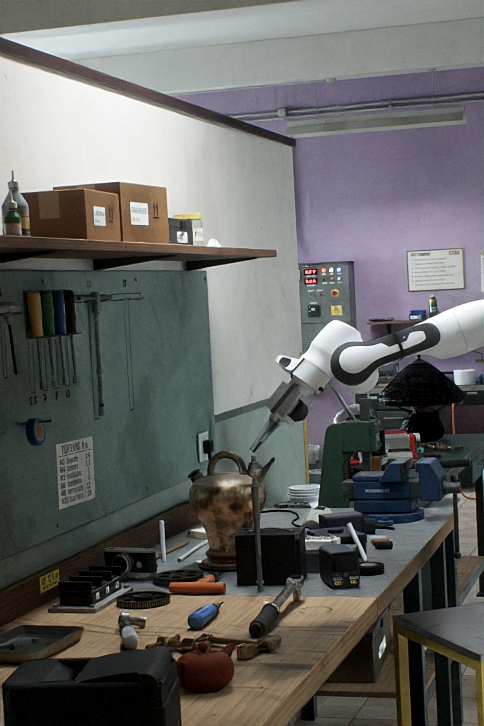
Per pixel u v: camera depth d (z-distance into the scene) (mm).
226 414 4523
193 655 2374
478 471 6766
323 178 11289
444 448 6412
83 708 2014
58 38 9719
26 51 3171
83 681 2022
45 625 2803
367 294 11249
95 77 3549
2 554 2957
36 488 3124
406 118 9984
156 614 2963
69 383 3312
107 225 3093
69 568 3252
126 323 3670
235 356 4637
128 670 2029
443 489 3956
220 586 3121
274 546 3189
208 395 4292
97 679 2020
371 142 11161
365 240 11225
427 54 9861
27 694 2020
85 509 3376
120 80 3711
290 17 9397
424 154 11050
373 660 4466
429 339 3300
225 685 2369
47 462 3183
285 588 2937
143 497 3743
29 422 3028
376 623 4577
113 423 3562
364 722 5114
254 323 4859
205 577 3195
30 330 3122
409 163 11087
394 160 11119
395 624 3483
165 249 3319
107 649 2687
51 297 3162
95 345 3469
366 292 11250
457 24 9790
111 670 2044
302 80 10199
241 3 7489
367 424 4464
